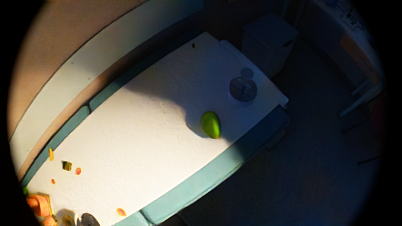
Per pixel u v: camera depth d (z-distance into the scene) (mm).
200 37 810
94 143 684
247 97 630
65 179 636
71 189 617
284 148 1265
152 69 774
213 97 698
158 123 685
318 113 1320
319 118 1304
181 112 690
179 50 796
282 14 1200
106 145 675
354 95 1300
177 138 658
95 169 643
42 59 438
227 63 744
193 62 763
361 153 1117
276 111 655
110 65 737
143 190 602
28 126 549
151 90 737
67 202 594
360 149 1133
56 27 399
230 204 1172
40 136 661
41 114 591
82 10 434
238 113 667
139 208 578
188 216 1169
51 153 686
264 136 629
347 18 709
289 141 1278
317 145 1231
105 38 603
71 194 608
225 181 1236
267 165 1239
